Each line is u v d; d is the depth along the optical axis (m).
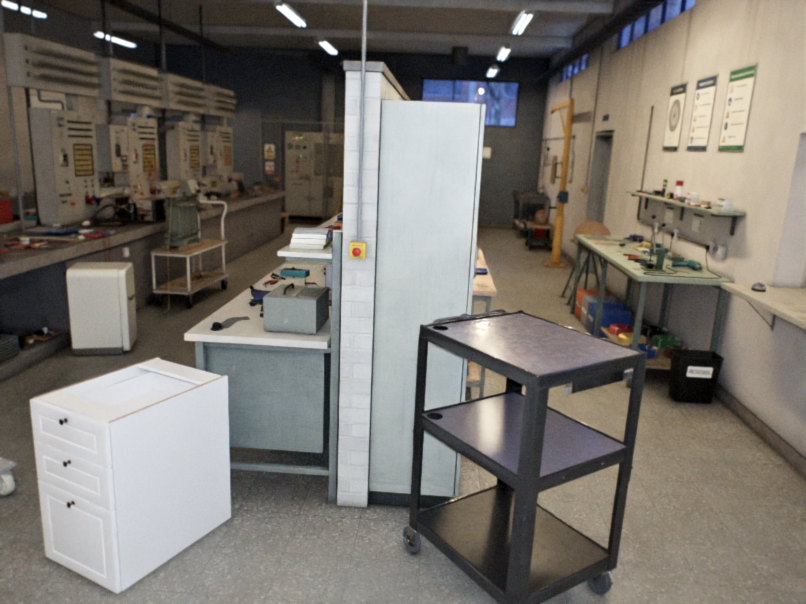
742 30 4.799
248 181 15.028
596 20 9.664
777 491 3.504
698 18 5.668
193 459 2.755
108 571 2.491
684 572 2.781
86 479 2.443
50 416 2.477
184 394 2.650
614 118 8.304
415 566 2.740
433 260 2.877
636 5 6.696
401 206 2.829
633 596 2.614
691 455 3.884
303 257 2.926
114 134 7.254
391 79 3.068
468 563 2.458
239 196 10.259
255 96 14.559
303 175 14.561
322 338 3.037
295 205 14.749
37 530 2.873
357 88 2.699
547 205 13.160
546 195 13.358
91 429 2.366
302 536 2.914
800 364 3.793
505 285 8.585
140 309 6.597
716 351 4.925
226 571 2.655
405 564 2.750
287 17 7.870
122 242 6.032
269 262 9.471
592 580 2.648
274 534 2.919
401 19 10.458
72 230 5.943
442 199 2.811
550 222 12.684
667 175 6.221
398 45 13.144
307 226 13.752
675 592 2.650
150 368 2.923
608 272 8.166
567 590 2.632
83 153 6.660
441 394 3.027
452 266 2.878
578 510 3.228
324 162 13.190
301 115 14.594
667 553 2.909
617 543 2.526
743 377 4.476
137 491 2.505
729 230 4.822
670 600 2.600
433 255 2.872
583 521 3.133
